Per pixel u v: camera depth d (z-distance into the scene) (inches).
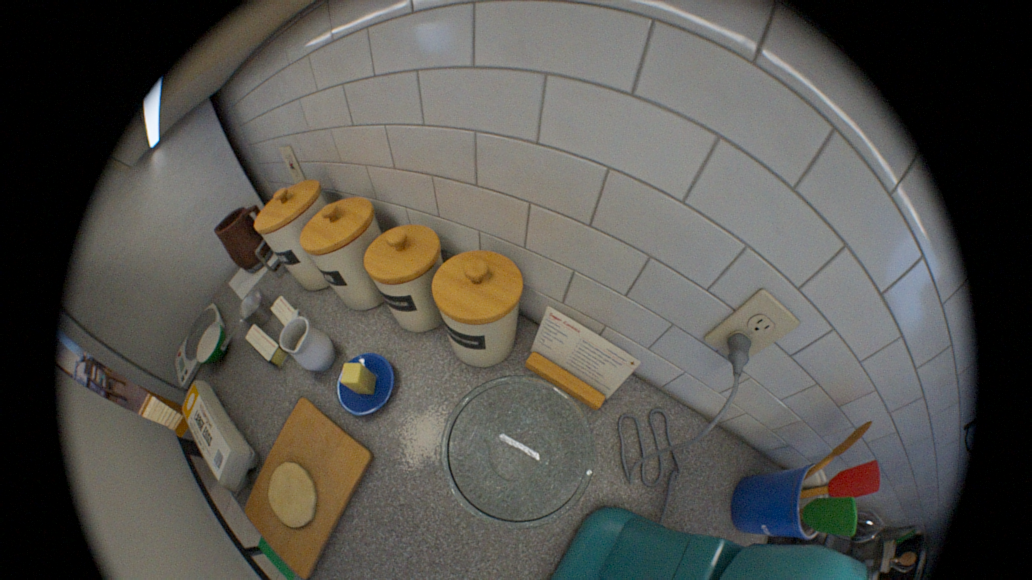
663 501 14.80
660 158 6.44
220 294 18.83
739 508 13.58
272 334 17.37
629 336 15.30
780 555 3.86
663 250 9.51
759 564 4.25
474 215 13.13
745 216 6.19
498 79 6.04
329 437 14.29
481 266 11.68
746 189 5.43
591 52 4.12
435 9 3.27
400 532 13.30
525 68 5.37
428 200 13.48
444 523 13.76
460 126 8.47
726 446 16.33
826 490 8.81
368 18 3.25
